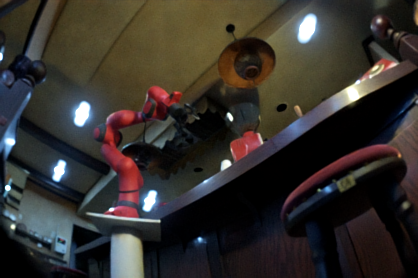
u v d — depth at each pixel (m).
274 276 0.706
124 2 1.689
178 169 3.051
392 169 0.323
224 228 1.031
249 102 2.434
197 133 2.563
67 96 2.347
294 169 0.910
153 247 1.290
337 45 2.102
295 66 2.210
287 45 2.039
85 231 4.942
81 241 5.734
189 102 2.387
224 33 2.213
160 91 1.187
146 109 1.175
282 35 1.963
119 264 0.713
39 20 1.149
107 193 3.316
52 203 3.535
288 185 0.912
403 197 0.290
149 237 0.995
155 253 1.248
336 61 2.236
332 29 1.972
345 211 0.414
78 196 3.726
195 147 2.701
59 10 1.490
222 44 2.292
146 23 2.004
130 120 1.272
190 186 3.401
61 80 2.188
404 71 0.665
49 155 2.983
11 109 0.540
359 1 1.779
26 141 2.695
